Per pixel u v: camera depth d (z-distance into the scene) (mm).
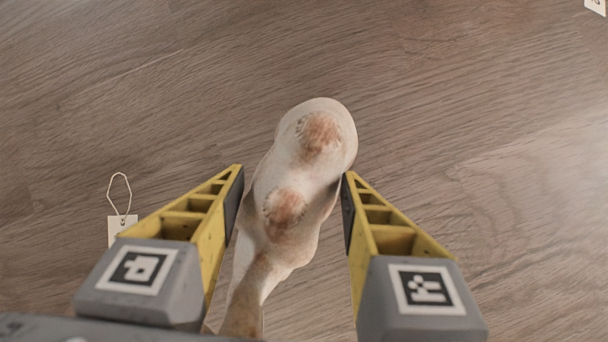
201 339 59
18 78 283
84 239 268
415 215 264
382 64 275
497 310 255
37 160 276
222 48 280
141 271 77
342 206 140
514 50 274
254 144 272
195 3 285
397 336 69
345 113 148
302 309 259
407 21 278
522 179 264
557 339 251
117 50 283
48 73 283
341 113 144
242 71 278
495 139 267
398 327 67
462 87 272
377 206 114
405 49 276
